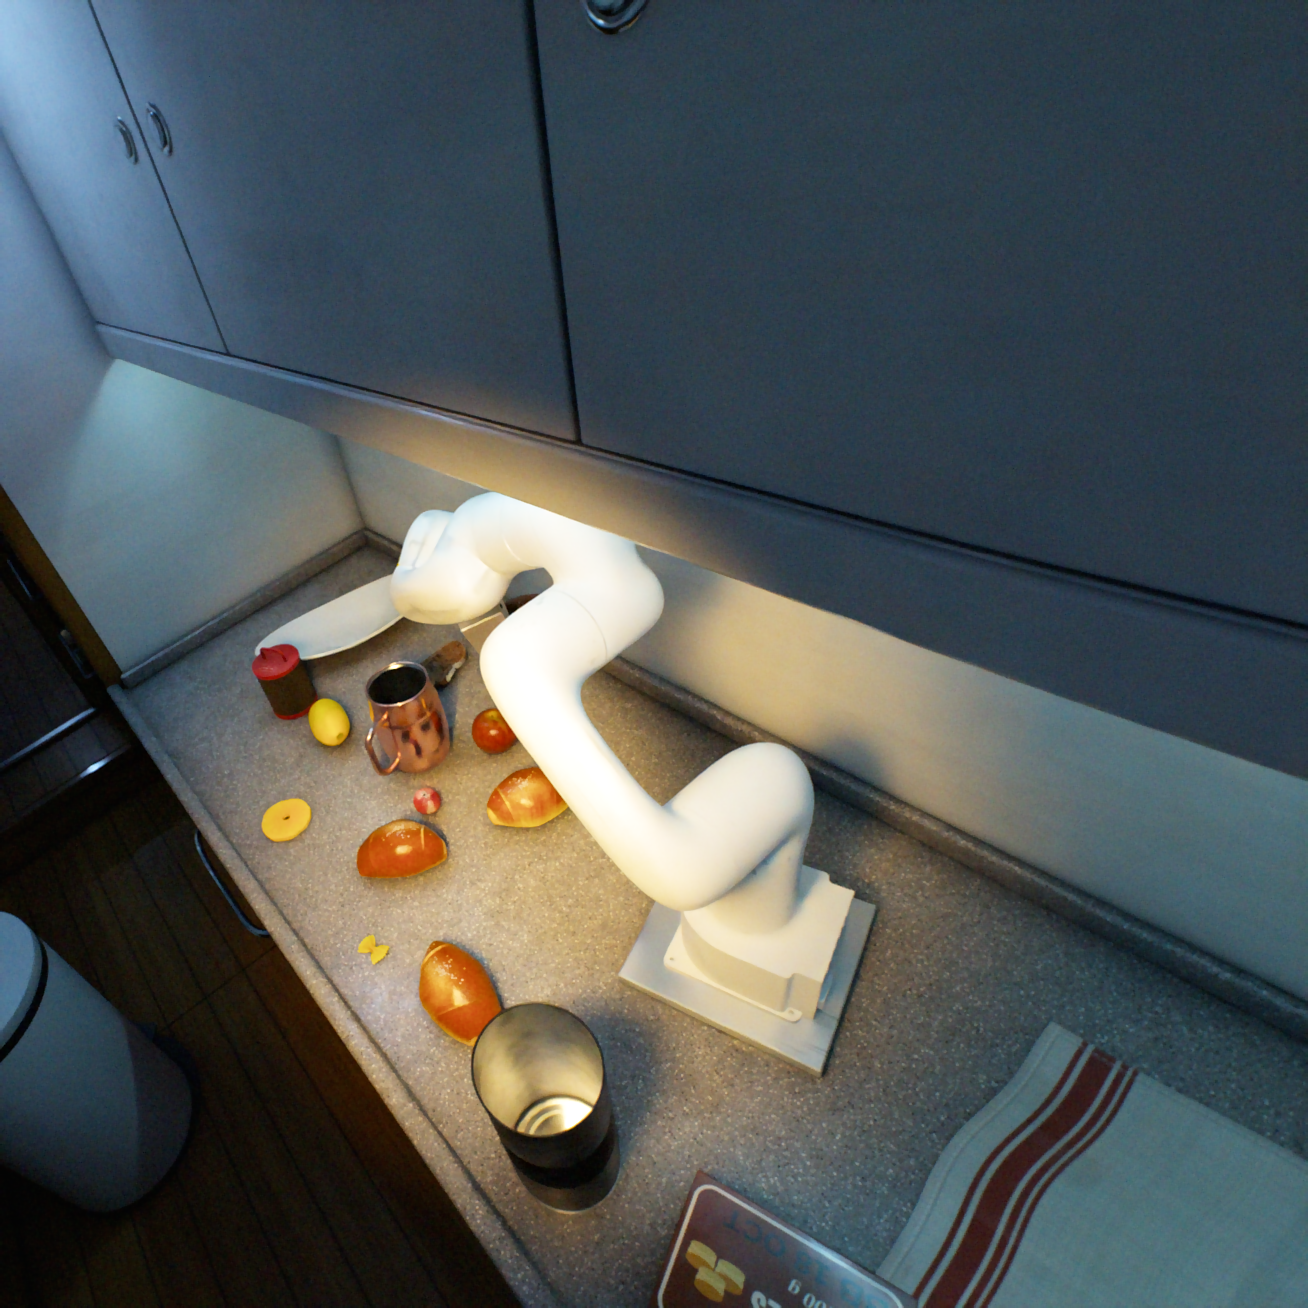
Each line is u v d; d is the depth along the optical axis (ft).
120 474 4.306
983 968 2.350
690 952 2.524
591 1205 2.162
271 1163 5.379
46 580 4.327
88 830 8.539
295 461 4.862
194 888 7.475
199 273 2.436
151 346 3.263
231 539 4.859
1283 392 0.668
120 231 2.816
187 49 1.764
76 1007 4.714
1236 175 0.624
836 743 2.829
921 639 1.057
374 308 1.734
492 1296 4.482
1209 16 0.593
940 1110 2.124
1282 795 1.792
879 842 2.737
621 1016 2.550
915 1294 1.875
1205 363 0.695
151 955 7.022
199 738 4.303
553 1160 1.889
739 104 0.881
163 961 6.934
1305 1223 1.798
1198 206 0.648
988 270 0.780
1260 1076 2.006
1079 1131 2.014
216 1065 6.044
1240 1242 1.803
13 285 3.641
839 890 2.354
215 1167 5.466
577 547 1.986
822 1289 1.817
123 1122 5.024
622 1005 2.575
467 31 1.123
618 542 1.997
